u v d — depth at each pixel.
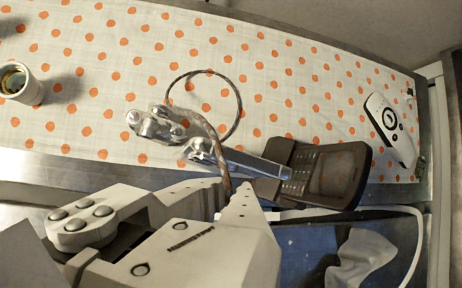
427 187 0.456
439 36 0.467
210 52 0.343
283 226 0.344
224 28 0.354
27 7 0.270
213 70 0.340
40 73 0.268
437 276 0.479
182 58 0.329
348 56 0.422
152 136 0.250
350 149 0.225
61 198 0.276
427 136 0.474
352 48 0.430
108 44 0.301
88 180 0.275
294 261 0.341
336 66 0.409
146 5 0.323
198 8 0.347
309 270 0.347
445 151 0.516
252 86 0.355
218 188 0.128
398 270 0.405
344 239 0.372
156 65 0.317
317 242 0.356
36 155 0.258
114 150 0.288
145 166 0.299
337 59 0.412
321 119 0.384
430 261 0.531
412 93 0.462
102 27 0.300
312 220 0.378
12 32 0.261
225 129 0.335
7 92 0.214
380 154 0.416
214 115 0.333
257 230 0.067
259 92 0.357
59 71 0.277
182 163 0.311
